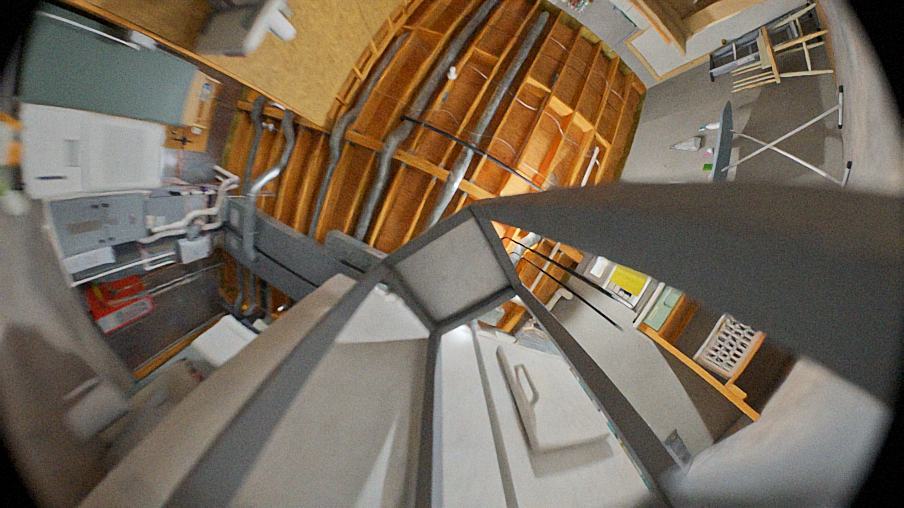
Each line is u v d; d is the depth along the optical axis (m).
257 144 1.649
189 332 1.562
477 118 1.875
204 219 1.259
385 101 1.779
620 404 0.140
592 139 1.824
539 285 2.348
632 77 1.281
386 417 0.297
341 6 0.585
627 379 0.963
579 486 0.200
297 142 1.676
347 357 0.390
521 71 1.629
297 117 1.558
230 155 1.598
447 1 1.173
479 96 1.597
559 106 1.658
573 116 1.617
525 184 2.129
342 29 0.774
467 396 0.442
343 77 1.208
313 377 0.293
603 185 0.081
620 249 0.064
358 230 2.066
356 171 2.052
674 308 0.615
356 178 2.080
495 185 2.139
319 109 1.231
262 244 1.844
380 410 0.306
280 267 1.949
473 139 1.771
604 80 1.511
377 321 0.574
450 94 1.771
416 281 0.575
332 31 0.724
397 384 0.391
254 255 1.826
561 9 1.030
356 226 2.271
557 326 0.333
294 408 0.214
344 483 0.145
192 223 1.084
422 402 0.371
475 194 1.936
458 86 1.734
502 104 1.805
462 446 0.290
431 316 0.616
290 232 1.878
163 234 0.747
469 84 1.723
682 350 0.640
